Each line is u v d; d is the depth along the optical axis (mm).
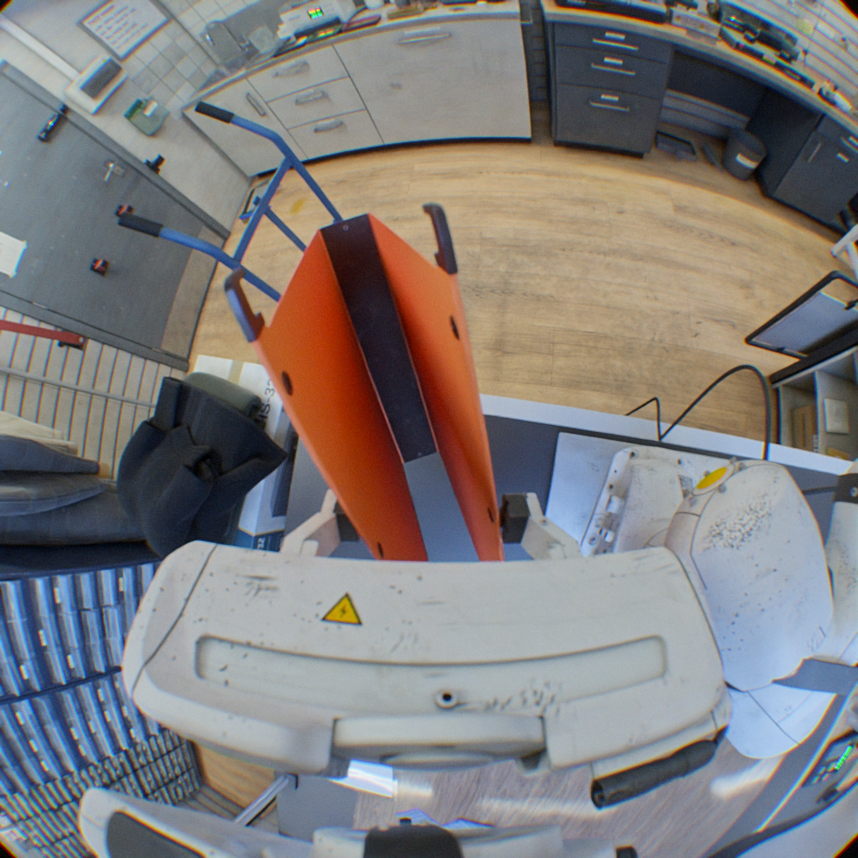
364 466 198
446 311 112
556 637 92
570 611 100
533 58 1237
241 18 888
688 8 392
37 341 893
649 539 343
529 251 1472
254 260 1856
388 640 93
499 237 1514
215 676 76
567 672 84
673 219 1318
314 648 88
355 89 1226
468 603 104
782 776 232
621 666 83
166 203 1410
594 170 1444
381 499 218
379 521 186
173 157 1317
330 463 129
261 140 1558
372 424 300
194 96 1126
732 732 118
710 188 1271
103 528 681
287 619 96
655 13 479
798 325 767
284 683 79
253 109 1294
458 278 1533
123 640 601
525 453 541
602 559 118
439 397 236
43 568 422
